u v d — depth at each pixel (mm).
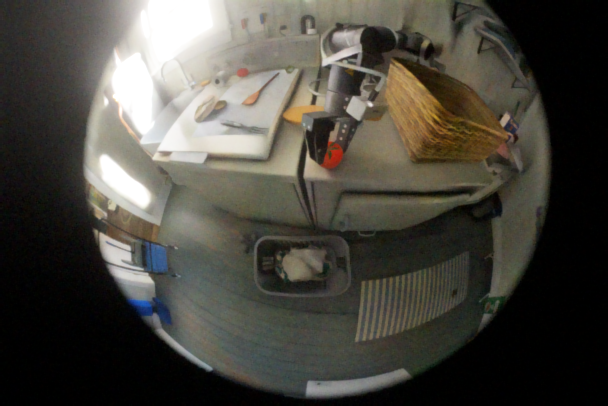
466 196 324
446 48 420
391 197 348
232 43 567
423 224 1033
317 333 583
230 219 1108
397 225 642
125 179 523
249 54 557
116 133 357
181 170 378
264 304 723
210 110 390
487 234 783
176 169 380
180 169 372
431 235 965
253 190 415
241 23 431
